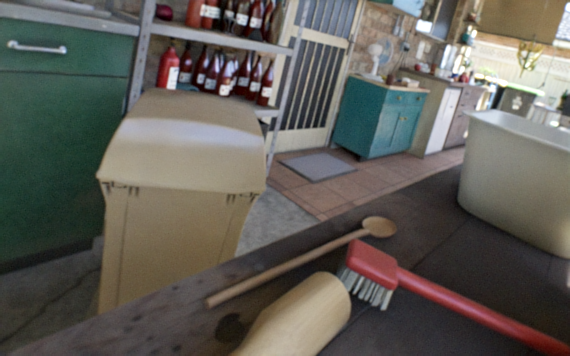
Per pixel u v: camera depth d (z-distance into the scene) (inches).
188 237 39.12
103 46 43.70
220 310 12.65
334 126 132.14
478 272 19.38
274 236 68.55
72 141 44.38
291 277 15.23
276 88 102.40
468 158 27.12
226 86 72.24
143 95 40.76
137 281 38.84
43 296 44.10
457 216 26.03
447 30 197.05
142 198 36.19
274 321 10.57
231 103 45.98
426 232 22.38
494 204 25.80
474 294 17.35
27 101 39.62
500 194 25.44
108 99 46.07
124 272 38.07
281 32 97.12
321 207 84.83
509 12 200.68
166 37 73.07
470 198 26.98
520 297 18.11
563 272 21.96
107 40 43.83
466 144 27.58
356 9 120.29
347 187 100.34
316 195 90.38
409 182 117.43
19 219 42.63
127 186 35.10
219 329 11.88
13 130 39.47
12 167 40.47
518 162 24.43
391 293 14.67
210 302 12.45
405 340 13.45
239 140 38.28
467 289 17.60
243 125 39.75
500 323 14.47
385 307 14.68
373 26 131.31
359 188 101.83
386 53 126.48
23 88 38.98
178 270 39.95
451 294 14.83
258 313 12.94
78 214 47.73
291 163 105.88
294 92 109.61
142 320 11.51
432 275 18.02
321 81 118.31
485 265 20.29
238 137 38.26
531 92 246.50
